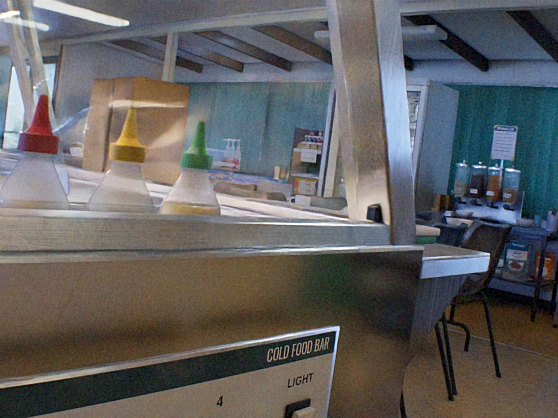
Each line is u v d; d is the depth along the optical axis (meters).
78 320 0.385
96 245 0.395
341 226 0.593
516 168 5.562
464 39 5.381
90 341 0.394
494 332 4.274
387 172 0.639
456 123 5.992
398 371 0.706
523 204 5.508
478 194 5.410
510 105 5.615
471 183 5.458
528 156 5.486
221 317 0.481
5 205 0.575
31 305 0.359
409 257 0.687
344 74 0.633
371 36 0.594
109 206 0.671
